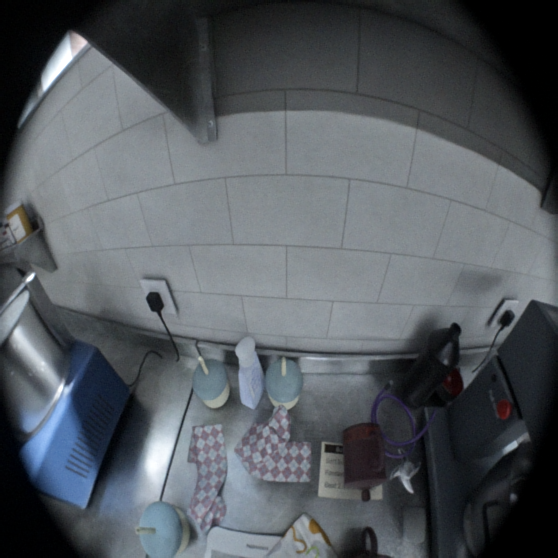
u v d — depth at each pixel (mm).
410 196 255
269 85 204
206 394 377
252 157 259
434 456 287
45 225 346
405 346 441
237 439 386
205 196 296
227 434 393
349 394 450
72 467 202
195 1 115
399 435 363
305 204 289
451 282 324
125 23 69
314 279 362
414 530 214
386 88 184
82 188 287
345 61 176
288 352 474
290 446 374
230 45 176
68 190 288
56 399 214
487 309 345
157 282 391
